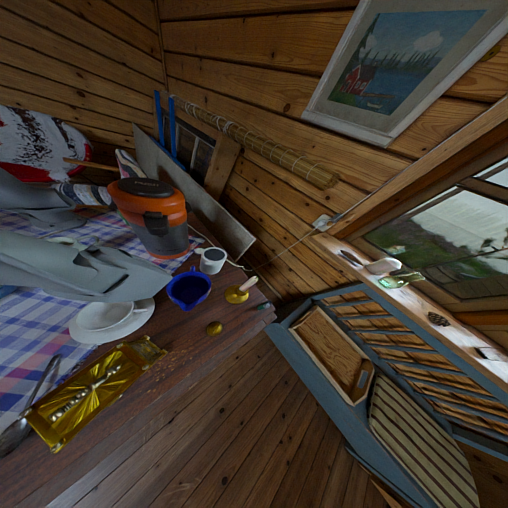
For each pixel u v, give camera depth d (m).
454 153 0.347
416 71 0.340
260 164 0.817
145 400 0.235
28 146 0.990
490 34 0.265
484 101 0.305
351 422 0.586
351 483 0.637
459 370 0.519
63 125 0.942
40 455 0.178
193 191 0.817
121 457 0.508
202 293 0.398
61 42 0.876
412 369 0.643
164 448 0.548
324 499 0.583
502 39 0.267
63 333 0.258
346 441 0.726
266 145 0.653
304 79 0.510
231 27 0.627
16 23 0.780
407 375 0.672
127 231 0.471
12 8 0.748
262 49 0.572
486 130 0.306
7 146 0.944
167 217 0.288
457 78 0.305
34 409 0.144
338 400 0.592
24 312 0.261
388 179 0.454
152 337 0.296
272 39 0.533
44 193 0.328
